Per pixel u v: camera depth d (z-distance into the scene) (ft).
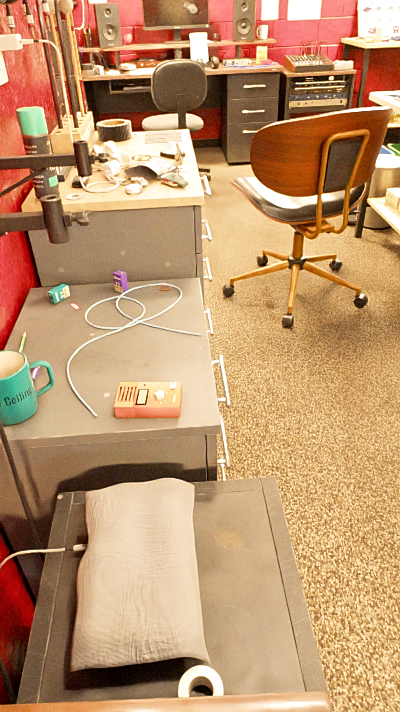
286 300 7.962
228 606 2.040
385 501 4.799
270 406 5.951
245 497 2.476
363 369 6.461
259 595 2.073
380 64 14.952
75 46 4.943
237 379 6.387
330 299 7.938
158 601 1.909
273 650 1.898
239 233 10.229
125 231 3.914
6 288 3.409
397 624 3.874
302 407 5.917
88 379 2.906
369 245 9.532
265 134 6.019
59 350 3.156
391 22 13.977
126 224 3.881
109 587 1.941
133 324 3.350
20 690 1.819
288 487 4.975
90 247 3.974
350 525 4.599
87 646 1.793
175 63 10.806
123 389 2.699
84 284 4.166
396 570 4.231
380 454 5.281
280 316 7.579
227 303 7.952
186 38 14.232
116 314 3.488
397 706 3.434
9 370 2.693
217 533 2.317
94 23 13.877
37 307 3.607
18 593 3.243
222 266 9.029
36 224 2.170
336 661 3.677
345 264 8.917
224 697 1.523
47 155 2.976
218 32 14.197
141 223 3.884
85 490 2.823
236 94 13.061
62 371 2.977
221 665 1.863
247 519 2.373
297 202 7.015
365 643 3.770
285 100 13.359
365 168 6.629
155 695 1.791
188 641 1.803
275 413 5.850
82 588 1.953
